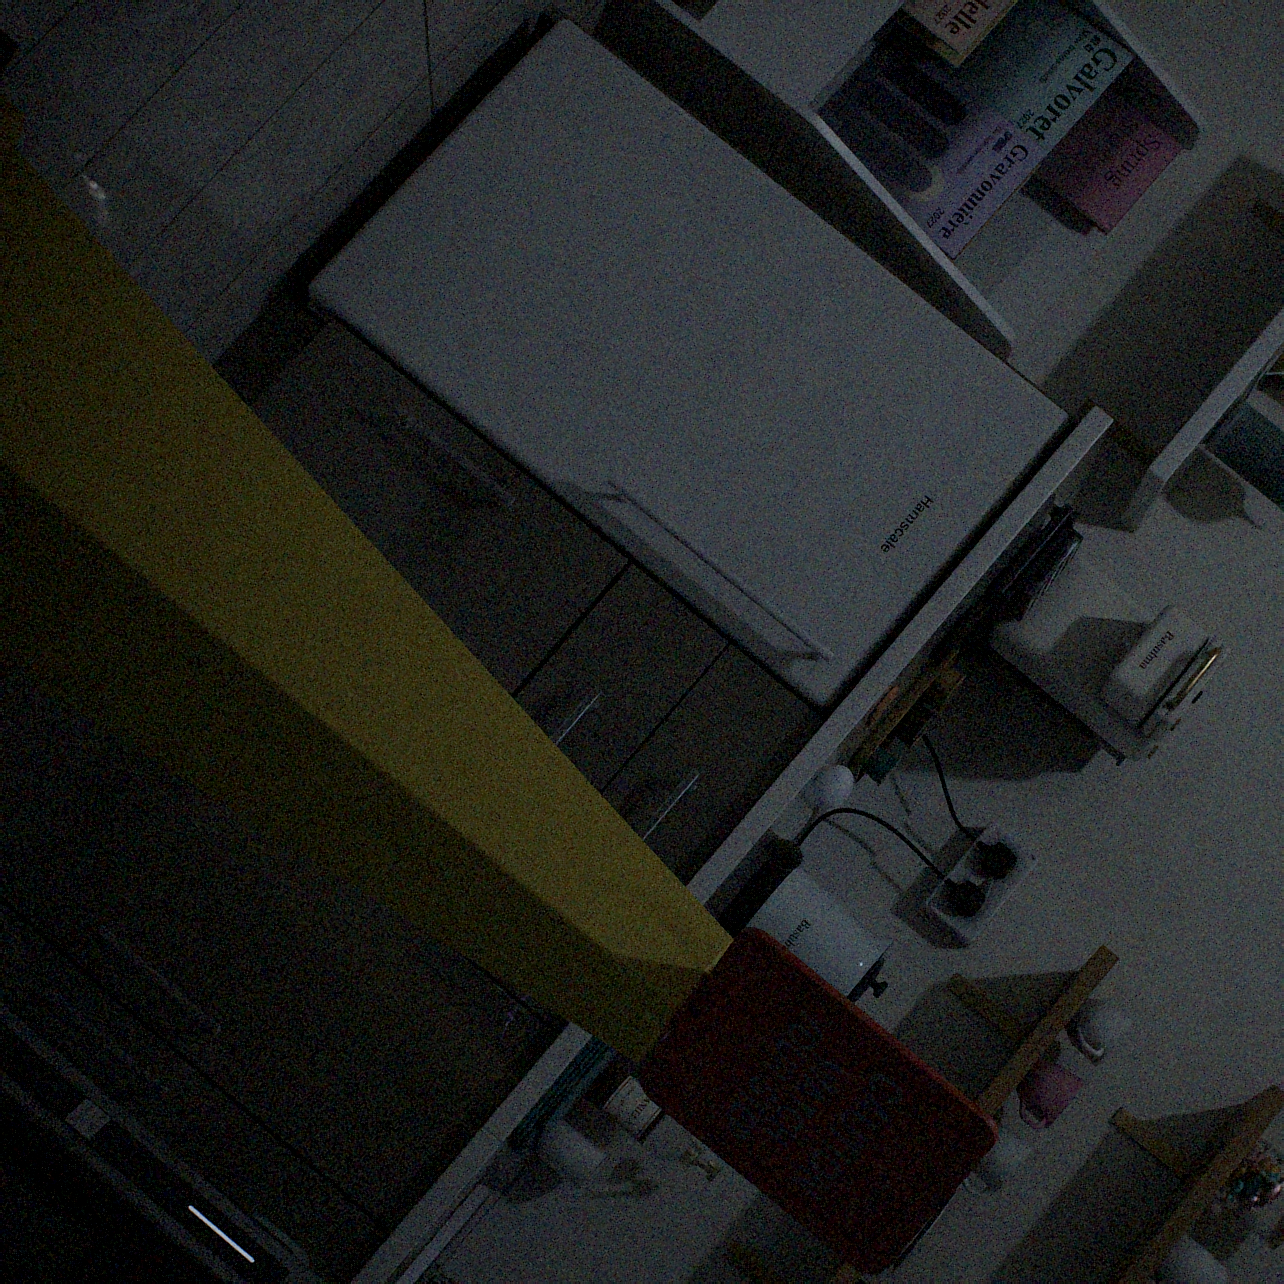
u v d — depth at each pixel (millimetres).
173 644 2581
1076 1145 4386
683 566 3989
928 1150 2597
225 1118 3796
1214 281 4677
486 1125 3800
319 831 2644
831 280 4088
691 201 4094
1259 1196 4266
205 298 3876
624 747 3941
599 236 4072
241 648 2559
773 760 3955
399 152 4111
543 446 4005
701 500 4010
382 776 2568
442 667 2644
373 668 2611
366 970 3851
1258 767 4525
